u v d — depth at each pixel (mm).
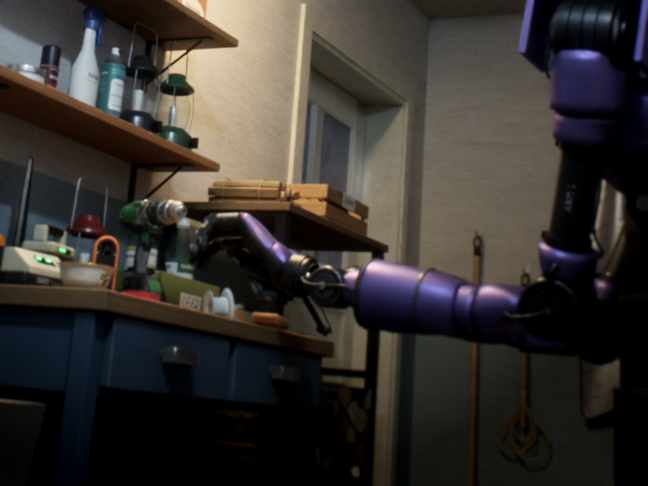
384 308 2352
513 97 4965
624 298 2312
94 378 2029
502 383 4623
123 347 2082
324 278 2454
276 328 2755
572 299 2167
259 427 2886
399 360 4623
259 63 3788
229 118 3590
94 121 2669
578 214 2181
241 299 3579
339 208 3526
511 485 4492
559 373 4540
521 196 4819
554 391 4528
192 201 3163
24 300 2103
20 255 2203
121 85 2859
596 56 2130
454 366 4727
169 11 2955
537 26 2231
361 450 3351
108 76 2851
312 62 4428
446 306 2303
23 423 1893
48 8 2845
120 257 3037
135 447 2940
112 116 2688
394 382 4562
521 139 4893
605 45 2120
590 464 4391
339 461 3223
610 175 2421
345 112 4756
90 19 2805
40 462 2703
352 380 4618
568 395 4501
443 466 4625
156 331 2177
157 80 3249
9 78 2381
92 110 2622
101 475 2902
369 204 4815
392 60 4818
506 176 4873
